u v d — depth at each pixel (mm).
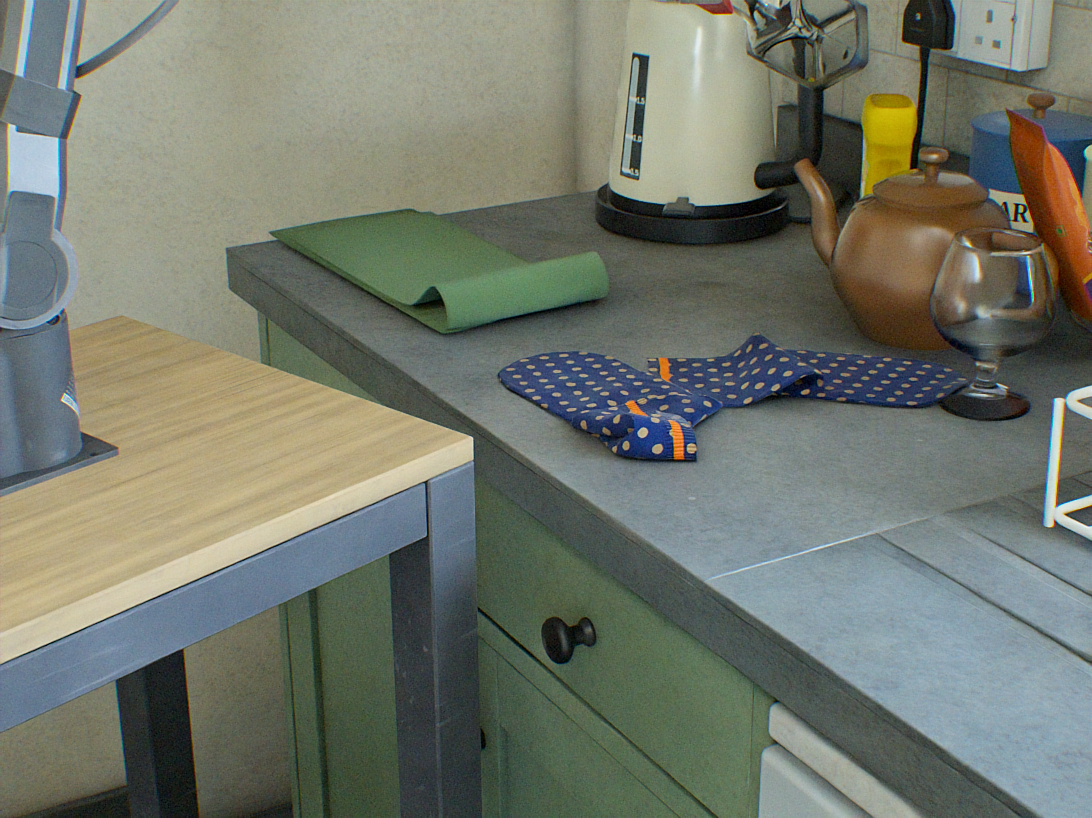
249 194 2070
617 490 1094
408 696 1127
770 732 978
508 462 1167
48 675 879
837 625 932
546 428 1189
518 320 1397
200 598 943
